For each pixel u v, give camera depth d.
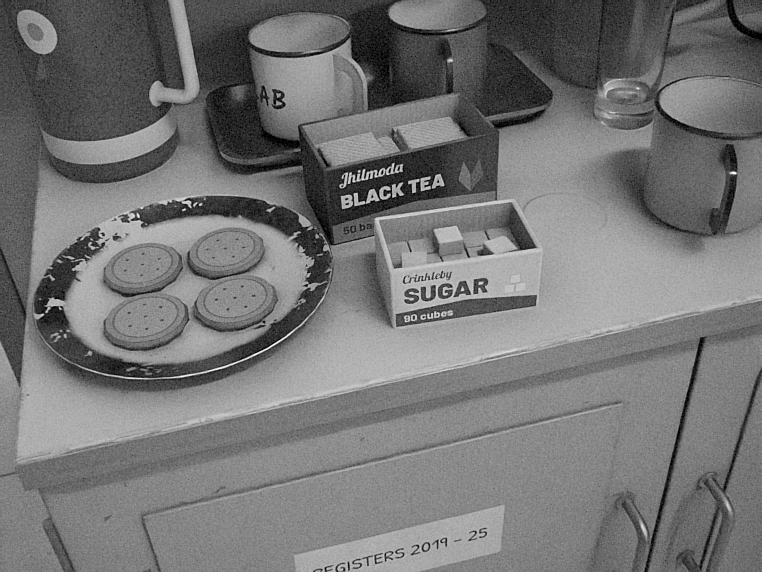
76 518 0.518
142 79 0.655
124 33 0.628
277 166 0.695
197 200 0.634
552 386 0.555
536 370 0.525
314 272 0.563
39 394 0.505
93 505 0.515
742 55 0.807
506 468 0.589
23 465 0.467
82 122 0.652
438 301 0.525
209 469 0.521
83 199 0.671
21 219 0.823
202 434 0.487
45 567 1.347
